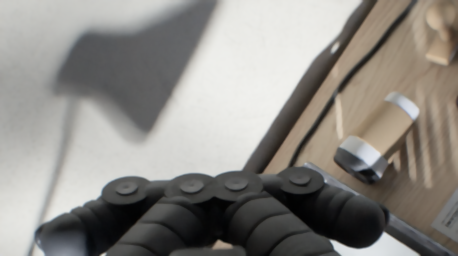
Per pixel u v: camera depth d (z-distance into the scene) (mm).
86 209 140
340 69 668
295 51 636
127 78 497
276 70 633
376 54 642
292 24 604
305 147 678
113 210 142
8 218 502
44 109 459
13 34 404
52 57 436
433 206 572
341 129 652
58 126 478
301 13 603
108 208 142
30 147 472
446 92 585
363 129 570
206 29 526
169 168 610
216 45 547
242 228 136
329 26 651
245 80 607
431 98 593
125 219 143
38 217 525
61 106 468
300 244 125
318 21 631
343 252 615
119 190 146
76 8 425
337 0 632
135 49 484
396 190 599
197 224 138
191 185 147
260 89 634
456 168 564
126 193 145
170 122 568
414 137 597
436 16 530
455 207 557
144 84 515
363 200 143
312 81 694
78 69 458
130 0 452
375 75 638
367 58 643
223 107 610
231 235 140
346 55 666
